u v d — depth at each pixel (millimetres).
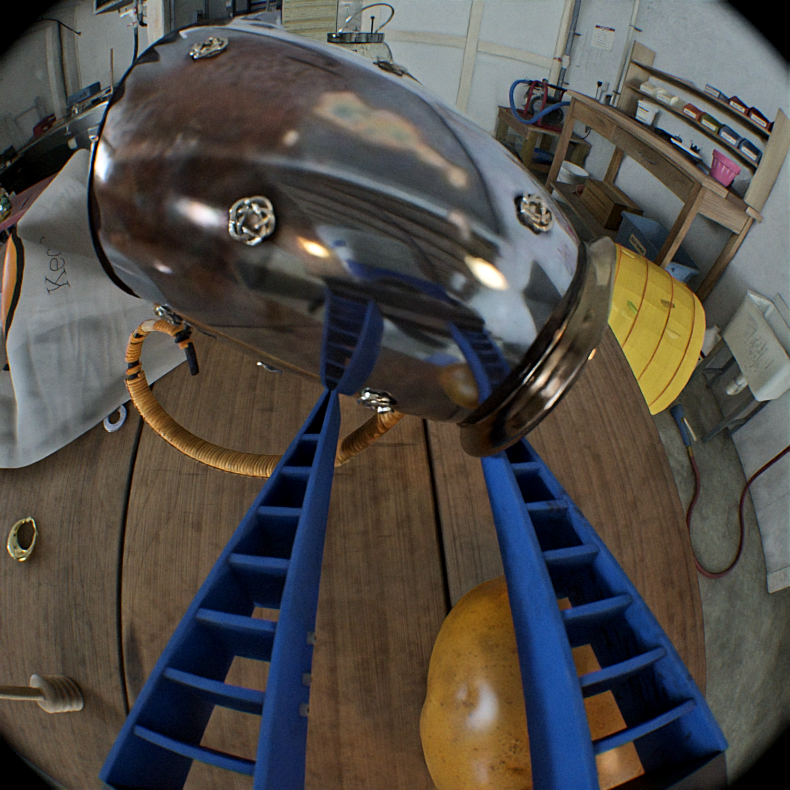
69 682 82
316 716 106
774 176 658
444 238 55
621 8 977
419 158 52
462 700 74
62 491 141
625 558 148
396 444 176
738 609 784
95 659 98
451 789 59
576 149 2100
